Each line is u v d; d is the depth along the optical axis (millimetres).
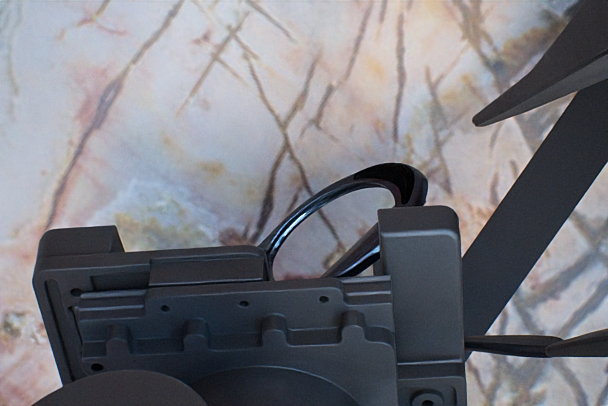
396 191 520
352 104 583
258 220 593
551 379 600
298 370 420
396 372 420
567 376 599
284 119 585
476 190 587
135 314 415
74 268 419
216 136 588
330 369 419
